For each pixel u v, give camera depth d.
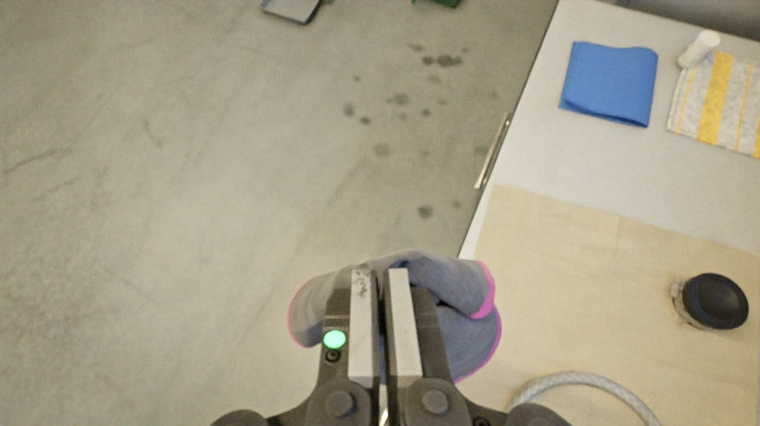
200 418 1.292
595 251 0.554
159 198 1.589
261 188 1.576
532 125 0.633
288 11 1.900
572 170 0.601
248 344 1.365
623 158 0.602
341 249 1.465
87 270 1.500
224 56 1.830
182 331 1.396
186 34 1.893
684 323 0.513
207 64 1.819
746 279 0.528
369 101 1.690
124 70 1.839
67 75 1.850
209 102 1.742
